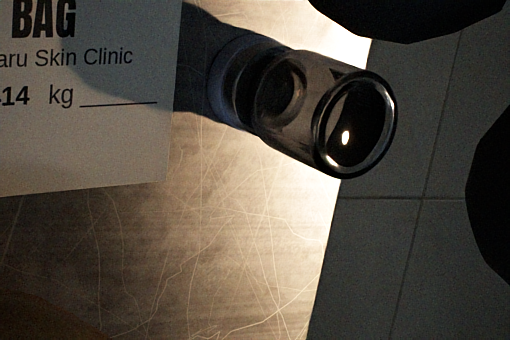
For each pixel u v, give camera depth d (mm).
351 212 1524
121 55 301
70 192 307
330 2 90
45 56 288
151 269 330
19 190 296
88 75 297
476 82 1586
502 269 90
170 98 314
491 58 1589
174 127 320
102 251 319
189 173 328
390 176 1546
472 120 1605
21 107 289
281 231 355
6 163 291
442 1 87
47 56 289
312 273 368
